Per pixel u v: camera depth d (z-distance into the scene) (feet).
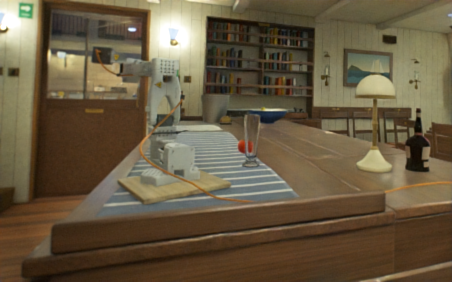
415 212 1.778
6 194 9.079
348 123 13.666
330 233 1.556
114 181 2.122
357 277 1.604
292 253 1.480
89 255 1.174
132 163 2.686
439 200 1.880
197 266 1.326
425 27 14.989
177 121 2.231
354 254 1.600
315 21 13.404
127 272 1.232
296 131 5.570
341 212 1.561
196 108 11.650
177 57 11.453
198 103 11.679
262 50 11.920
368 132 14.019
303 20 13.292
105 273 1.205
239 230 1.383
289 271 1.473
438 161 3.096
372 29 14.535
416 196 1.948
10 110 9.673
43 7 10.148
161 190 1.809
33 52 9.915
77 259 1.160
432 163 2.990
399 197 1.920
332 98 13.703
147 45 11.103
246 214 1.390
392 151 3.638
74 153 10.410
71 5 10.461
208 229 1.330
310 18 13.411
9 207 9.263
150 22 11.156
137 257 1.231
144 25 11.241
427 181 2.317
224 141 4.065
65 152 10.321
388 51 14.831
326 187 2.100
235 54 11.694
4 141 9.602
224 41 11.407
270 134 5.028
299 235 1.478
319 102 13.473
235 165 2.674
